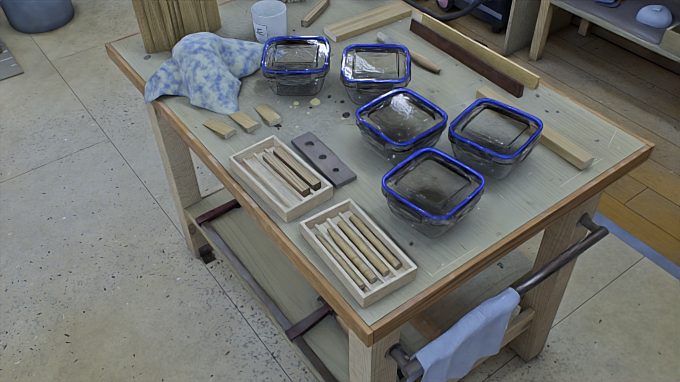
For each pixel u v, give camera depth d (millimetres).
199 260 2136
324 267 1085
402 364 1164
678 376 1795
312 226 1141
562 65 2922
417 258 1095
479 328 1215
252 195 1216
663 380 1787
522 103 1406
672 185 2342
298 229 1150
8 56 3069
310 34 1639
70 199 2363
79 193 2385
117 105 2781
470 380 1797
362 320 1006
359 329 1007
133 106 2773
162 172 2459
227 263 1806
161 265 2125
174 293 2040
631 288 2014
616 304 1971
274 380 1811
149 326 1952
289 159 1253
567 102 1404
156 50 1585
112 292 2049
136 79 1512
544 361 1835
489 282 1699
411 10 1684
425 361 1156
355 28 1621
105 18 3334
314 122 1375
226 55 1473
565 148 1260
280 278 1763
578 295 1998
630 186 2343
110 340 1920
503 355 1852
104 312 1994
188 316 1975
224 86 1412
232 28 1670
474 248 1108
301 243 1126
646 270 2064
